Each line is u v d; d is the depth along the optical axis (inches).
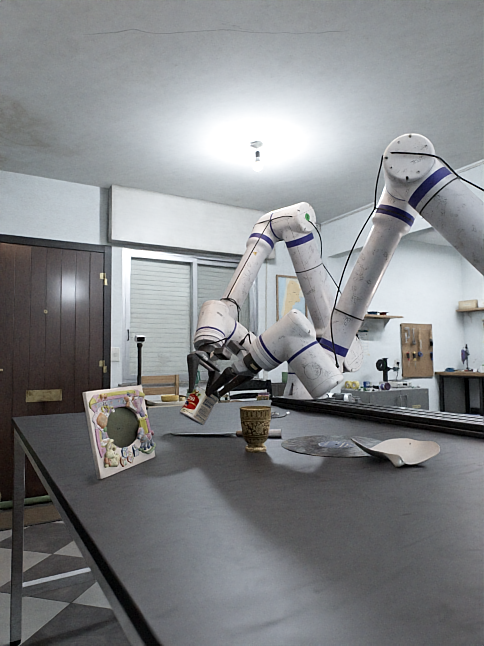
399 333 225.82
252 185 156.83
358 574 20.17
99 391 38.75
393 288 225.61
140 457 41.80
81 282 152.19
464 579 19.64
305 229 70.98
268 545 23.33
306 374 47.04
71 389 148.64
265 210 184.04
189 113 109.89
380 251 50.46
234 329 61.65
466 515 27.39
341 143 126.24
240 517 27.40
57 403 146.30
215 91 100.84
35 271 145.40
